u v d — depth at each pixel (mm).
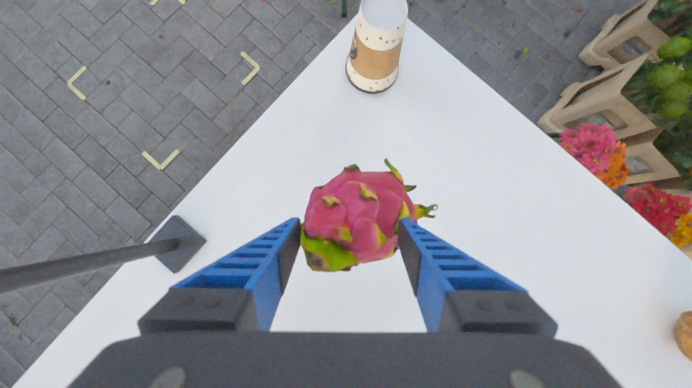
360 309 326
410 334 53
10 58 1090
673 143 929
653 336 339
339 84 349
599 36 1150
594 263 344
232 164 334
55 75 1093
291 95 345
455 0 1204
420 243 106
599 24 1227
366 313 326
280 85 1132
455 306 68
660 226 698
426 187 342
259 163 335
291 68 1145
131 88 1102
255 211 330
